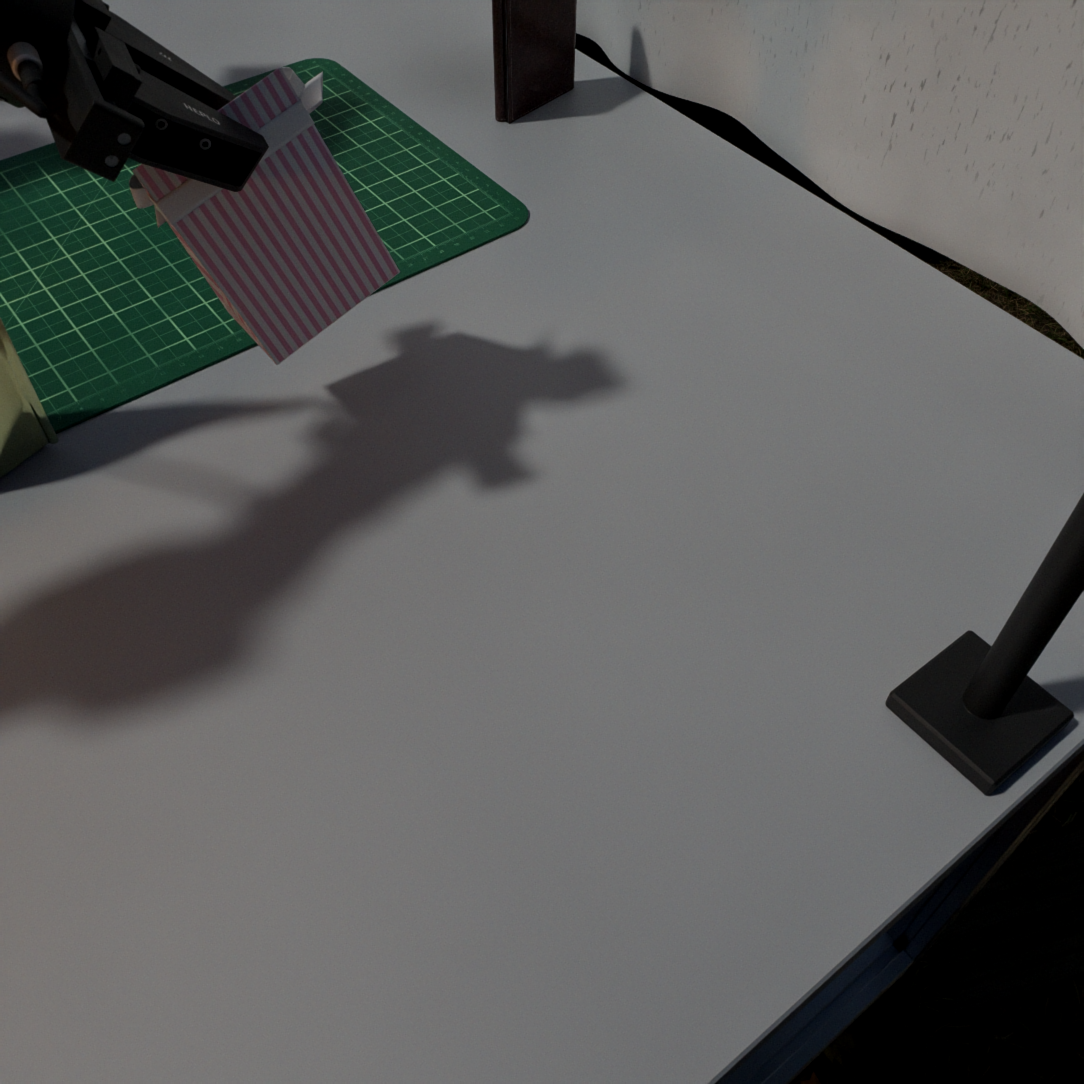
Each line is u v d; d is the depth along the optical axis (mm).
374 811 464
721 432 614
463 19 940
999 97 638
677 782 474
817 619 531
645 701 500
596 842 456
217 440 607
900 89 679
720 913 437
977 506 579
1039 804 816
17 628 524
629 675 509
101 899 439
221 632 523
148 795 468
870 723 494
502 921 434
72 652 515
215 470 592
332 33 922
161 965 422
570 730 490
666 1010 413
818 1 705
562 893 442
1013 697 489
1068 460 602
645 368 649
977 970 1296
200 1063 399
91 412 618
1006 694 465
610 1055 402
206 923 433
